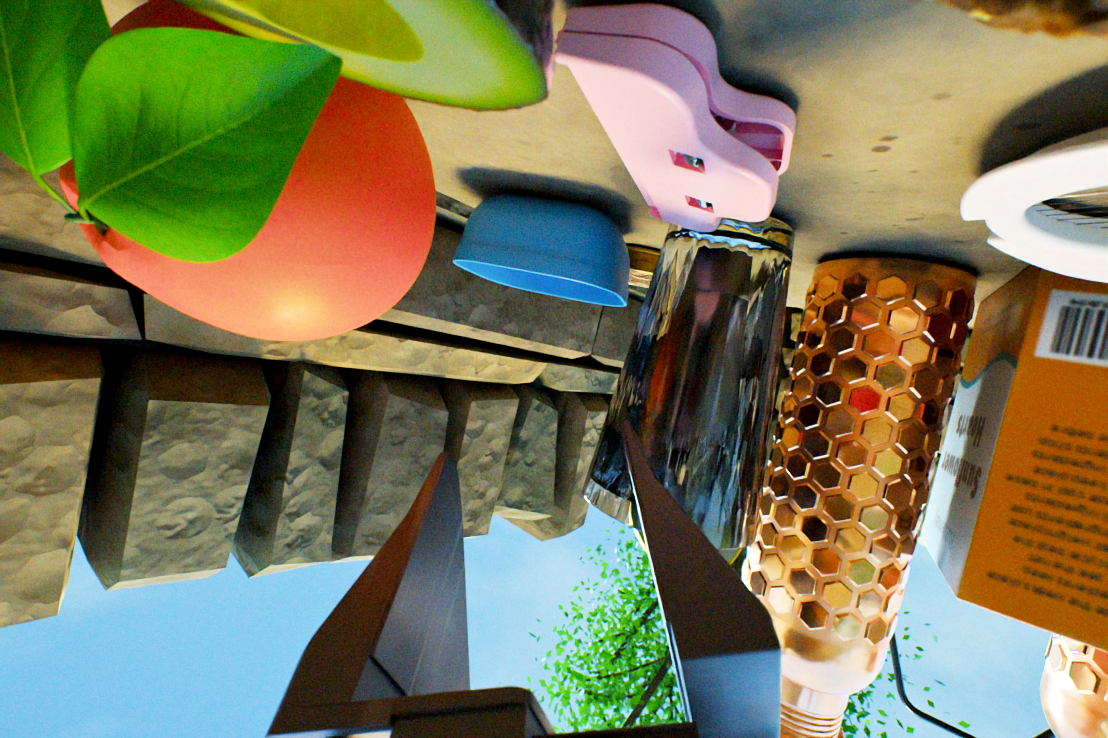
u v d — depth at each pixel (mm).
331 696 108
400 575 132
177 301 130
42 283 222
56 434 234
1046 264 171
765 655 97
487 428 443
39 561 233
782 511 257
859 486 235
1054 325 197
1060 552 191
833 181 176
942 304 231
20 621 230
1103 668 224
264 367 345
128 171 101
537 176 240
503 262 249
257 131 97
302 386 311
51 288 225
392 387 374
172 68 89
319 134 117
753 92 133
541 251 246
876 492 233
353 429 377
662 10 103
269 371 338
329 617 125
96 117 98
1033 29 61
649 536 124
